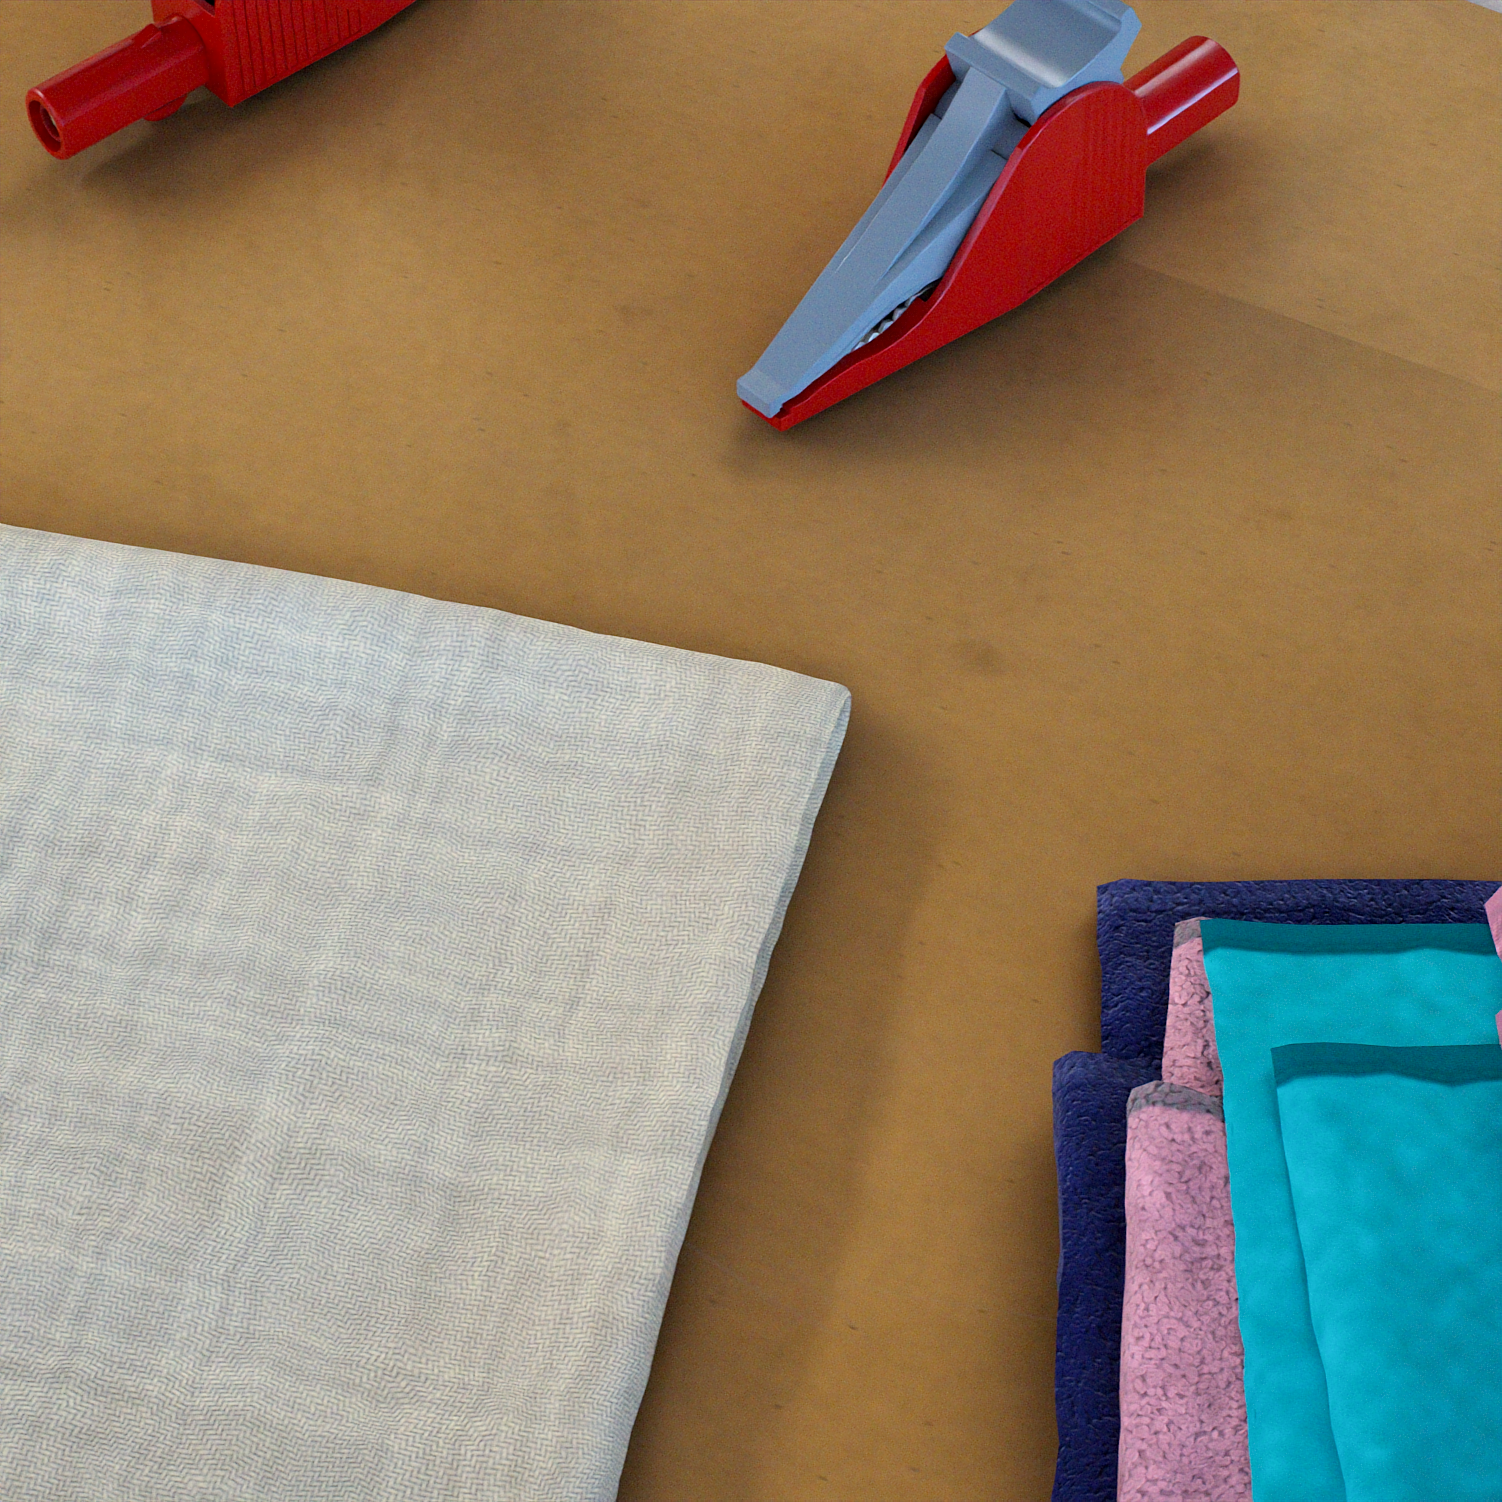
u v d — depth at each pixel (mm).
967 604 473
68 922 437
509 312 511
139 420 499
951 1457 392
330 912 437
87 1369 396
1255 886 436
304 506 488
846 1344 402
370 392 501
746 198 525
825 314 489
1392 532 480
